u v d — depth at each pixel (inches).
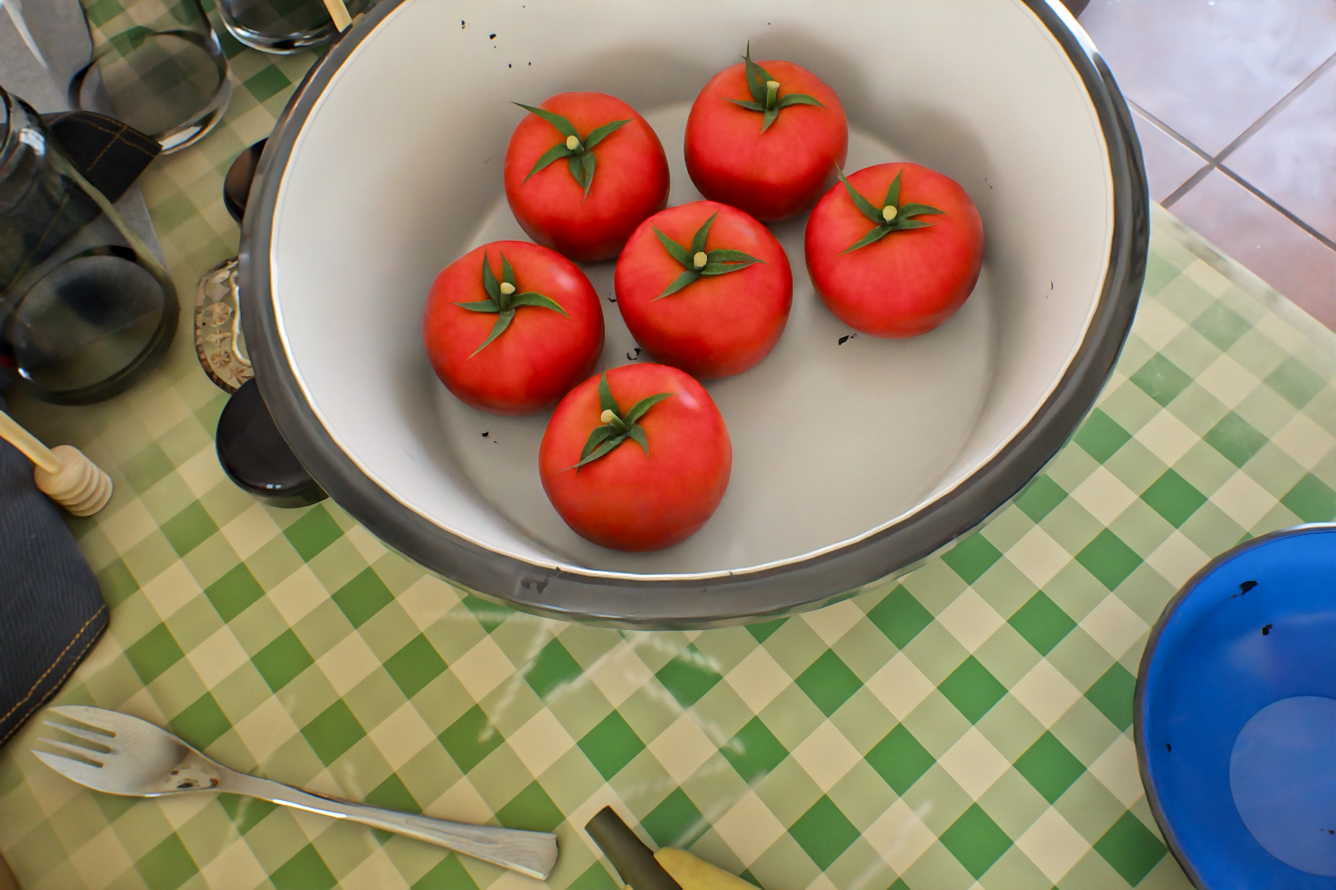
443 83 21.21
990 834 17.31
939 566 19.17
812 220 20.31
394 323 20.51
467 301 19.49
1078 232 18.27
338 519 20.26
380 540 15.97
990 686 18.26
